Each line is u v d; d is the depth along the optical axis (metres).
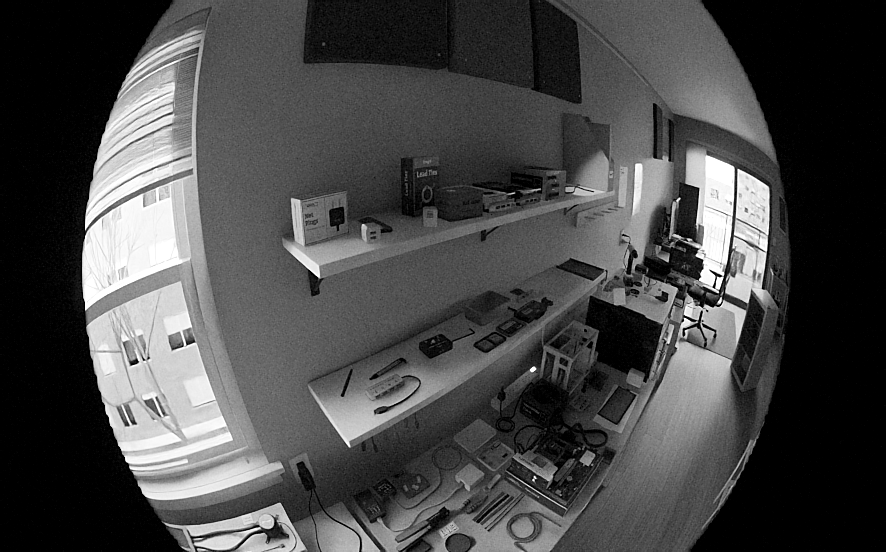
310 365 0.860
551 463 0.961
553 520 0.845
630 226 2.541
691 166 3.774
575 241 1.763
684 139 3.816
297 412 0.857
